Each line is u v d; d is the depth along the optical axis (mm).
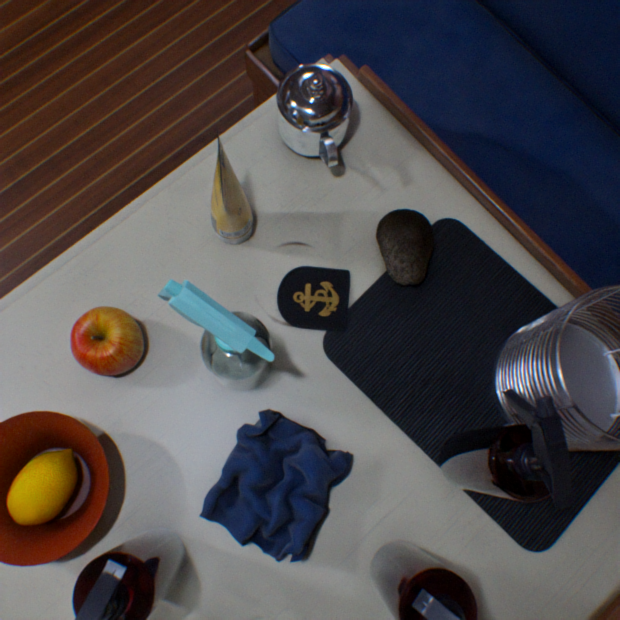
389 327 712
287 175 757
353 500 668
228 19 1658
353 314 714
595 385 706
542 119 1092
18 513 598
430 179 765
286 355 703
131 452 669
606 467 685
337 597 644
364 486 672
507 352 670
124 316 649
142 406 681
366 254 737
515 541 664
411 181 763
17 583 632
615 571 663
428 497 672
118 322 638
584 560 664
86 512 627
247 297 717
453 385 699
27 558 589
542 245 727
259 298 718
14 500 597
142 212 736
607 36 1005
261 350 522
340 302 717
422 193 760
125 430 674
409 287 725
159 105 1587
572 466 684
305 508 621
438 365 704
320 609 640
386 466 678
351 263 733
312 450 631
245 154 761
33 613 627
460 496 674
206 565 645
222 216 624
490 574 656
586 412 698
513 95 1101
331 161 692
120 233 729
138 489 660
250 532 618
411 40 1114
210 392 688
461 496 674
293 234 739
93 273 715
